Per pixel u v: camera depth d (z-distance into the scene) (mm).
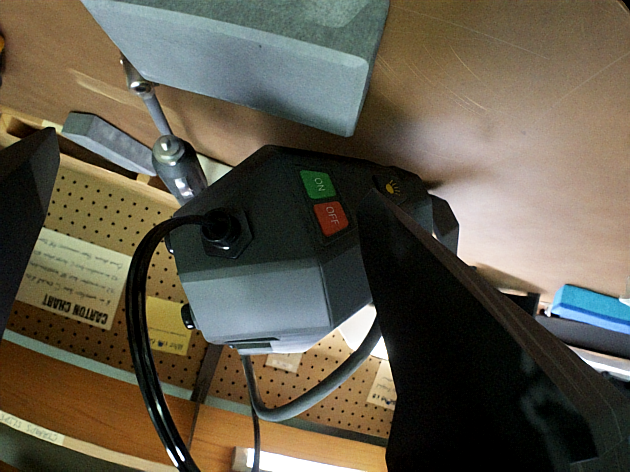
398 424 90
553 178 157
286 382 719
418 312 84
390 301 92
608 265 242
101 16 103
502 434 64
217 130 256
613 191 145
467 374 71
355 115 123
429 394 81
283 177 129
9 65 243
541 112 117
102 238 645
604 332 432
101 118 324
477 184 196
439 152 176
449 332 76
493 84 114
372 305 580
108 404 522
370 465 630
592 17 73
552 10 77
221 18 94
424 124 155
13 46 203
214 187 149
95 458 662
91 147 344
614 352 408
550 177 158
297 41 93
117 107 275
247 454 491
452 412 75
